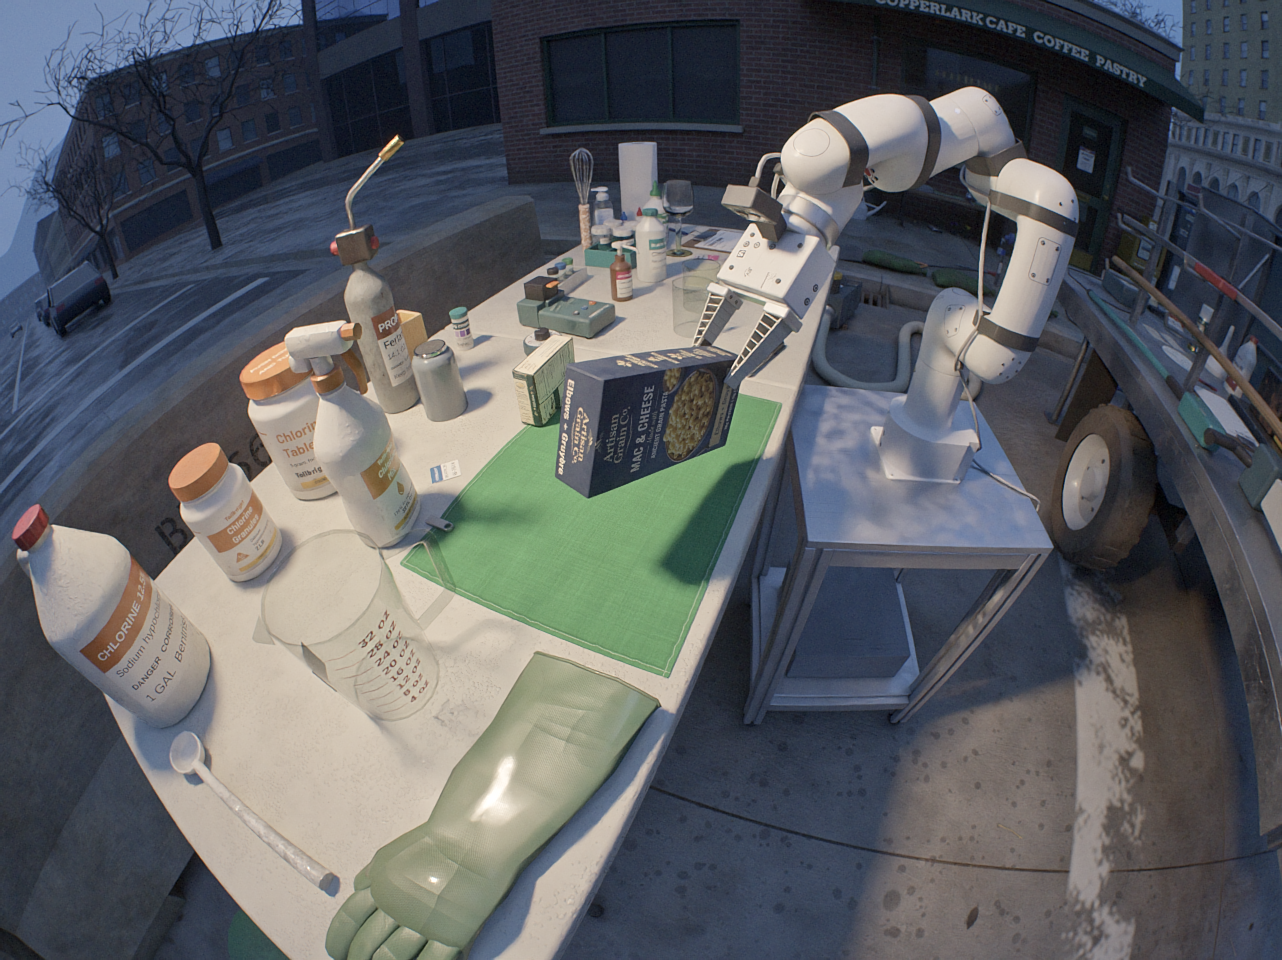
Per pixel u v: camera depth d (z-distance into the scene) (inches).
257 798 12.12
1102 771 31.13
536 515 22.60
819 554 25.47
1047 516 58.56
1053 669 41.52
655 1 170.75
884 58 153.24
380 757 14.14
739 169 218.72
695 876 32.11
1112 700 36.63
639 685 16.51
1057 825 28.81
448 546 21.34
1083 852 25.63
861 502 26.33
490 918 10.40
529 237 70.94
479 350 35.16
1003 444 71.04
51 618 8.59
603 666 17.10
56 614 8.71
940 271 127.02
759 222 18.17
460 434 27.55
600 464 16.08
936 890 27.82
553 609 18.89
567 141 240.04
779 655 33.07
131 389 109.69
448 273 58.16
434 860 10.80
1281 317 27.08
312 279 158.97
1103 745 33.23
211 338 128.99
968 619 29.82
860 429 31.20
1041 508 59.82
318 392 16.94
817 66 168.84
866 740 39.85
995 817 31.48
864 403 33.43
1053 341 108.25
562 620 18.52
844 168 15.84
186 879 24.44
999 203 16.16
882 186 18.14
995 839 29.87
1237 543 18.37
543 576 20.04
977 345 19.35
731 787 37.94
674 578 19.82
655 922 29.19
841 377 81.39
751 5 158.49
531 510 22.84
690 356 18.56
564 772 13.38
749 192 16.35
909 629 42.51
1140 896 19.00
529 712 14.95
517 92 227.35
